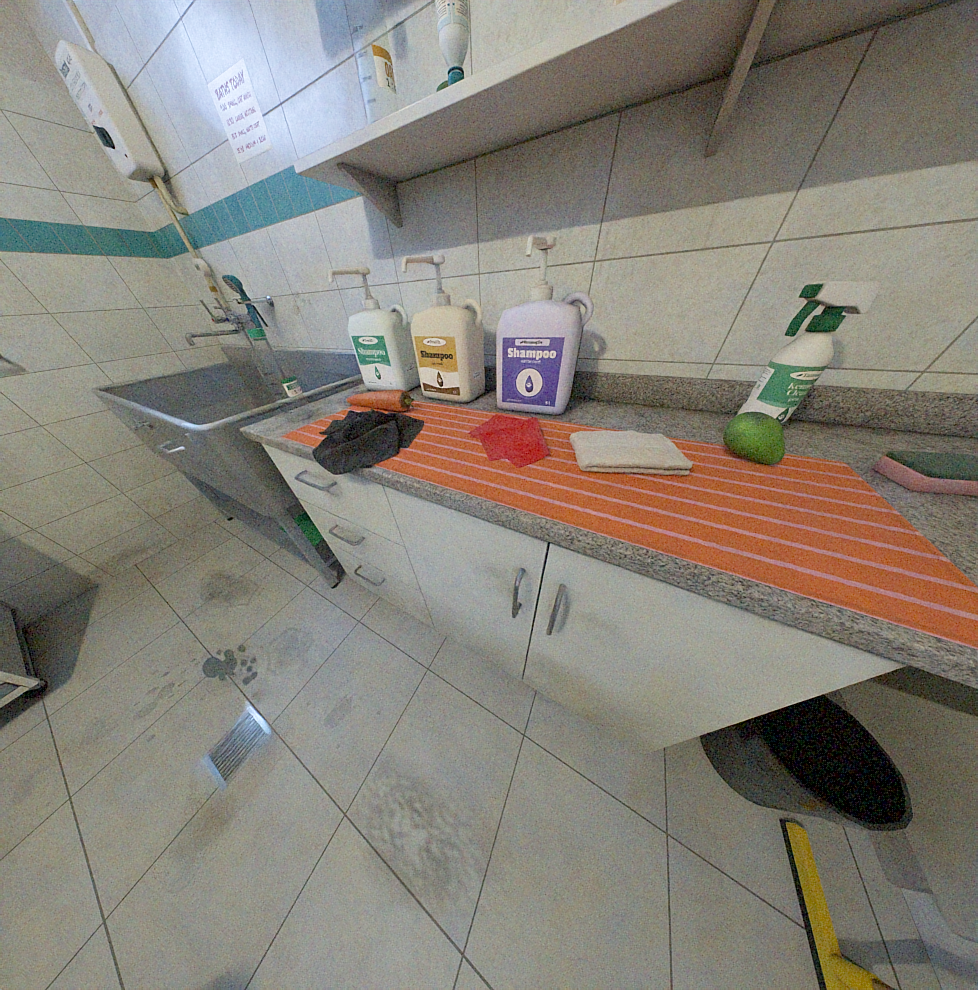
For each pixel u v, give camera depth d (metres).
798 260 0.445
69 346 1.152
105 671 1.050
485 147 0.532
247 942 0.582
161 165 0.979
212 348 1.548
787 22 0.312
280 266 1.003
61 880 0.662
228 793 0.764
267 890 0.633
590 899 0.598
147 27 0.738
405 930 0.582
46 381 1.126
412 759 0.797
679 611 0.344
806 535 0.307
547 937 0.566
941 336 0.421
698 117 0.415
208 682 0.997
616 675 0.522
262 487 0.865
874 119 0.354
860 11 0.305
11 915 0.627
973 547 0.282
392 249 0.763
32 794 0.787
